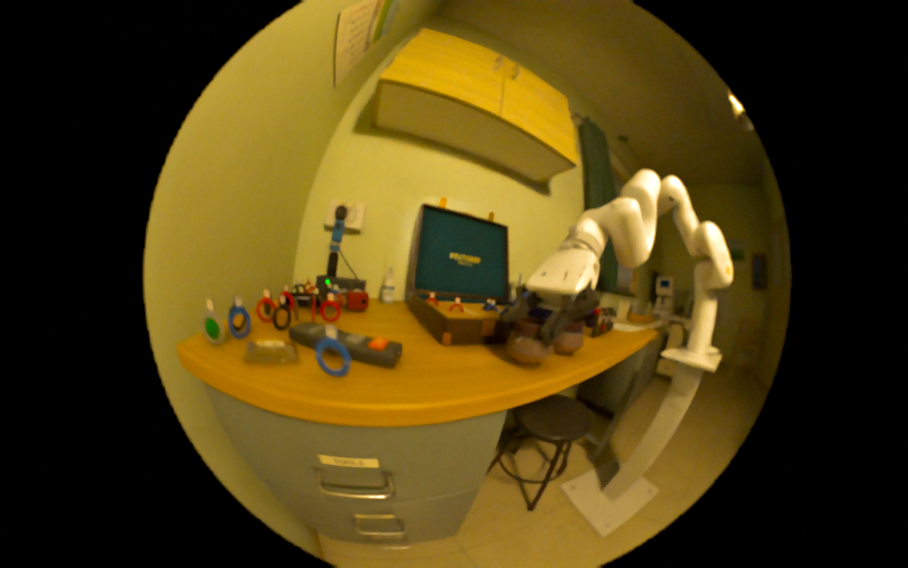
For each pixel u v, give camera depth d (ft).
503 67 1.632
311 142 1.215
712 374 2.931
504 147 2.182
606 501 0.843
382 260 2.083
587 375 0.808
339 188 1.801
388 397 0.455
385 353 0.622
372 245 2.025
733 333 2.868
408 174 2.136
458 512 0.639
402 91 1.295
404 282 2.202
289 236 1.394
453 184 2.390
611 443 2.159
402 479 0.497
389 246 2.108
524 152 2.208
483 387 0.600
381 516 0.417
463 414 0.508
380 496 0.338
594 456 1.840
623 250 0.977
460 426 0.600
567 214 3.377
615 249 1.054
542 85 1.947
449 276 2.128
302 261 1.678
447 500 0.597
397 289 2.171
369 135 1.866
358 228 1.835
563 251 1.040
